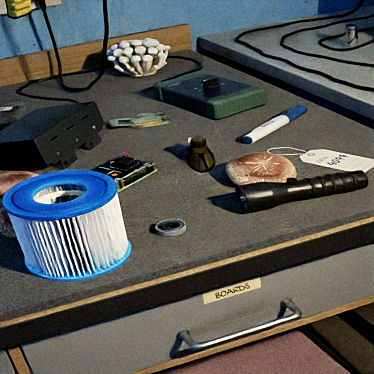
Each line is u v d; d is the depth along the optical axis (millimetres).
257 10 1462
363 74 1119
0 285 712
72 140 968
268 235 743
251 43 1346
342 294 887
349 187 795
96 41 1352
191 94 1078
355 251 850
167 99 1131
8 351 745
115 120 1072
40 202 729
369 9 1504
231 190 844
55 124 947
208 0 1411
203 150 906
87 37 1366
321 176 798
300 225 754
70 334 762
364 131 959
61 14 1323
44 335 686
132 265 720
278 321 818
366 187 815
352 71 1138
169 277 712
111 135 1042
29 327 674
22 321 669
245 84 1094
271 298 843
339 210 774
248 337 869
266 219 774
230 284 804
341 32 1356
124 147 996
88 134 999
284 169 837
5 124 1135
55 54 1302
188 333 822
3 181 870
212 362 1214
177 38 1406
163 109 1117
